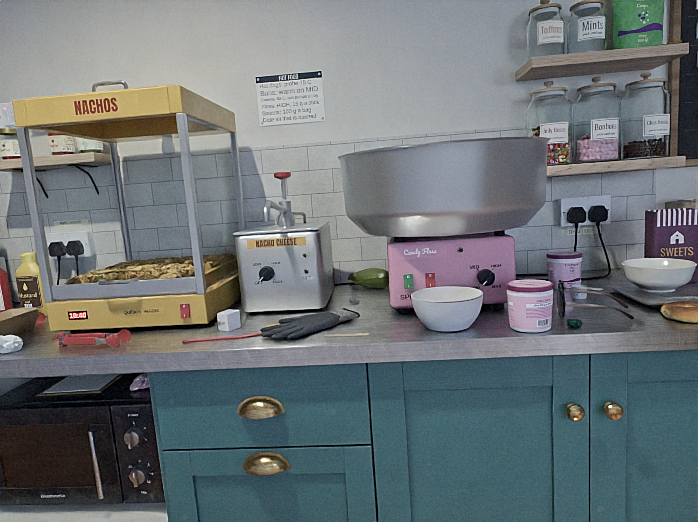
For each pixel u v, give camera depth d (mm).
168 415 1045
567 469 996
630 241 1510
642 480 995
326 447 1029
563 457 992
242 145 1564
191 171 1114
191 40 1527
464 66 1477
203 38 1523
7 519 1185
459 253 1107
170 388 1035
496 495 1024
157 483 1175
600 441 981
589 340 927
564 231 1520
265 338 1047
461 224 1022
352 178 1120
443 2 1454
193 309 1154
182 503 1075
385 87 1504
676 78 1417
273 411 1004
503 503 1026
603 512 1004
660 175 1482
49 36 1558
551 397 983
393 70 1494
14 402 1212
